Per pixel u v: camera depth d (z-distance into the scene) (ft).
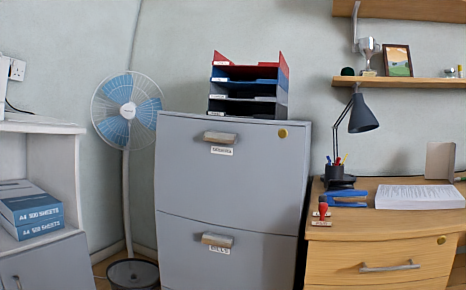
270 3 4.897
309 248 1.835
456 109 3.981
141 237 4.353
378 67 4.362
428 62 4.230
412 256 1.670
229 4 5.028
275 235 2.152
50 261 1.480
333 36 4.590
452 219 1.752
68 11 3.388
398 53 4.136
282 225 2.164
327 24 4.649
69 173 2.227
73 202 2.152
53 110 3.122
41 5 2.810
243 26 4.887
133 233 4.393
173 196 2.366
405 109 4.147
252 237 2.176
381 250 1.735
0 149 1.993
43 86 2.939
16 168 2.205
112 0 4.476
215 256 2.177
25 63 2.518
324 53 4.555
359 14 4.429
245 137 2.383
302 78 4.529
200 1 5.151
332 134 4.265
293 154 2.288
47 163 2.309
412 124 4.076
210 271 2.145
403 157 3.991
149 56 5.098
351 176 3.652
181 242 2.252
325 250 1.812
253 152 2.344
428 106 4.086
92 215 3.637
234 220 2.235
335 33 4.595
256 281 2.064
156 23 5.230
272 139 2.343
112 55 4.603
